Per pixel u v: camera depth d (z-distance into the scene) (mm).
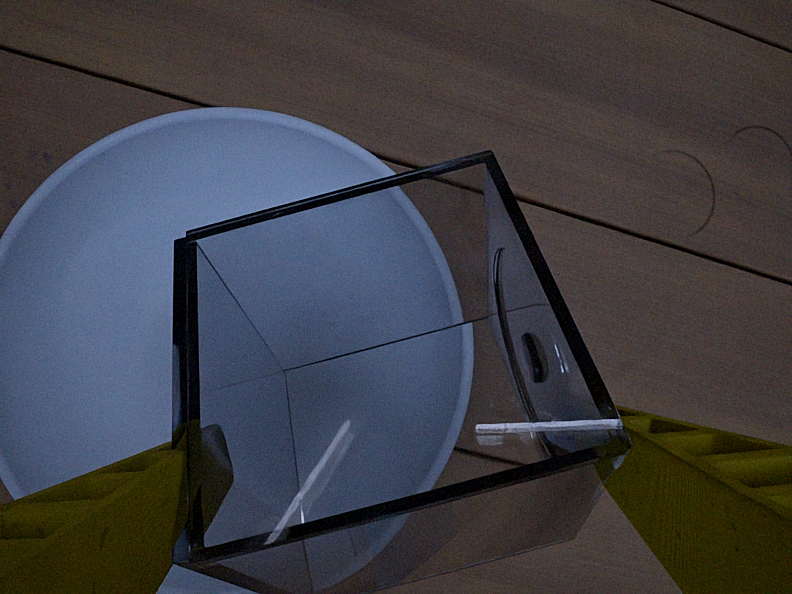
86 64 345
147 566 86
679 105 390
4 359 283
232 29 356
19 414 286
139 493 85
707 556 71
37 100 340
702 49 395
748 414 384
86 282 315
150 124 280
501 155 373
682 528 77
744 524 62
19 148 337
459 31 374
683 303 383
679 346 381
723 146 393
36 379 298
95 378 318
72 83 343
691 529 75
